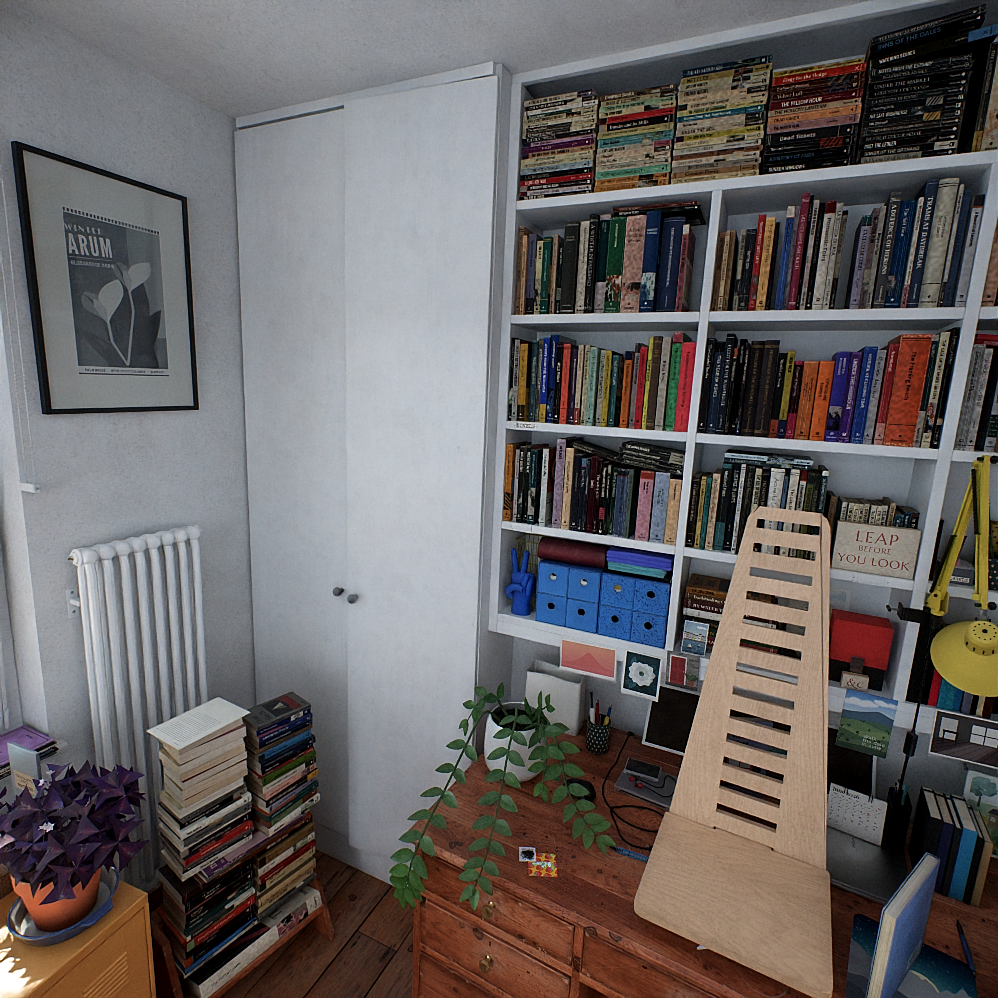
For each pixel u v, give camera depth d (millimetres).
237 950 1718
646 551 1700
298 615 2149
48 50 1450
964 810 1341
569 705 1860
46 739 1607
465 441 1731
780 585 1328
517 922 1324
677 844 1326
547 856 1376
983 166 1218
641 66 1527
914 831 1415
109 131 1599
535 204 1619
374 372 1810
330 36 1457
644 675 1686
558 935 1273
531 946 1316
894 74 1247
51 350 1518
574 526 1721
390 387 1797
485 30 1405
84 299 1573
